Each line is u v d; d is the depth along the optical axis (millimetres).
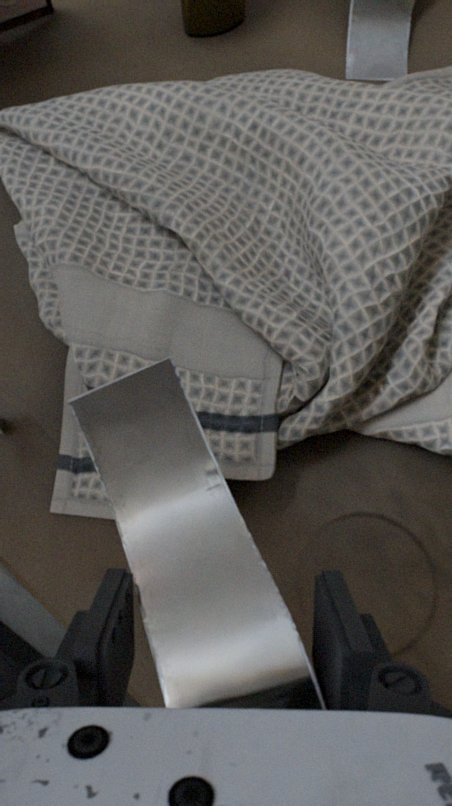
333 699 132
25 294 305
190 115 282
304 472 272
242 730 83
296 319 249
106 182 275
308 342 242
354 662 122
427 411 259
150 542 170
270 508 268
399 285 236
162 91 287
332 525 265
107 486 179
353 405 262
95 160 274
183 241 276
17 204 284
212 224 264
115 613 137
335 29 351
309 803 71
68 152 280
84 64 350
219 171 287
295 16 355
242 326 270
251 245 275
